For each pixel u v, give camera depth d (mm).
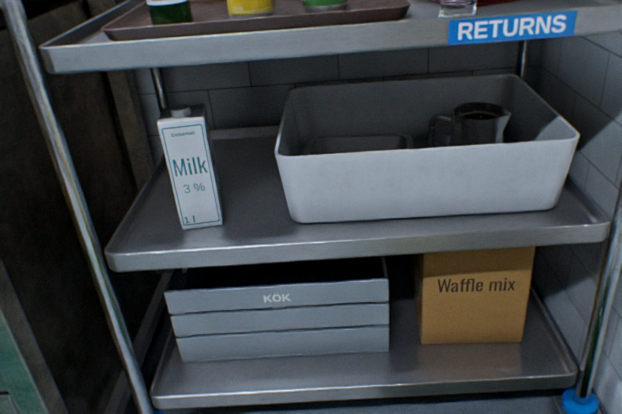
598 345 900
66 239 962
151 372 1326
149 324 1233
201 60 674
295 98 1130
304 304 992
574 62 1056
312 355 1053
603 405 1023
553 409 1147
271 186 1025
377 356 1041
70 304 961
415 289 1139
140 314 1286
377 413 1172
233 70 1233
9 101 819
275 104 1272
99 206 1104
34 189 871
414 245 807
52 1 1075
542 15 648
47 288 890
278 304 992
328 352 1050
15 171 823
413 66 1229
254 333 1030
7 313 699
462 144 903
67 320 947
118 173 1211
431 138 967
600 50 952
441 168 829
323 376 1007
